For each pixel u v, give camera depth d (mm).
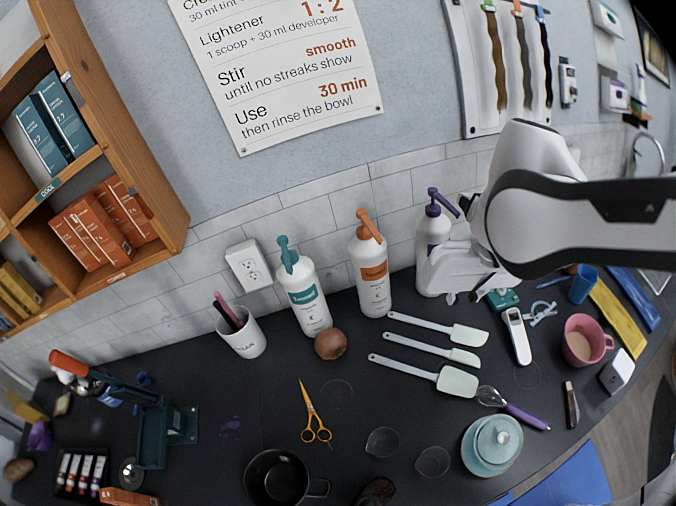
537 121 433
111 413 723
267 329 768
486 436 334
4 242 507
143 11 277
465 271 350
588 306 417
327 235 645
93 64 292
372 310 652
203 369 741
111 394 470
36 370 916
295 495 439
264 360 699
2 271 444
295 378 635
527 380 410
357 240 548
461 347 532
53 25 181
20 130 349
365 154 524
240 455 537
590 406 286
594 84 301
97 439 663
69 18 212
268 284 677
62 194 474
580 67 283
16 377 947
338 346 593
